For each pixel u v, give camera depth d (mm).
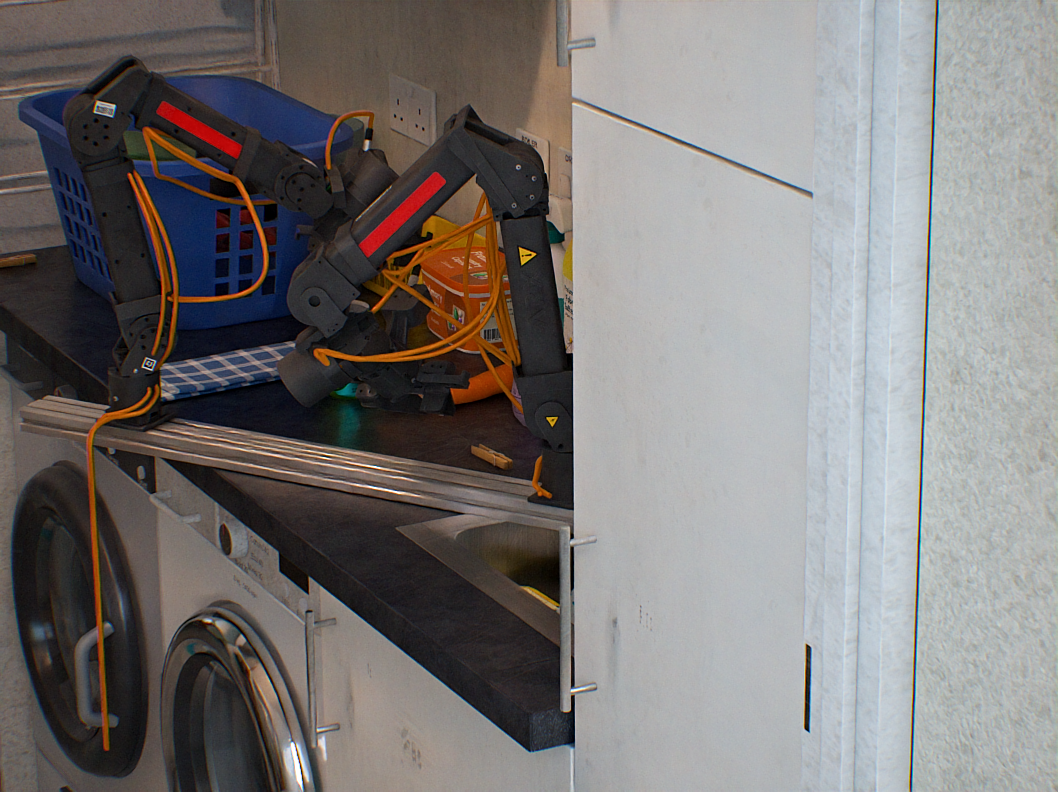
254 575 3714
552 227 3873
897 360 2089
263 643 3713
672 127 2576
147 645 4132
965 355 2056
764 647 2575
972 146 2011
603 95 2676
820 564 2208
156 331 3583
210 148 3546
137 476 4047
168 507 3880
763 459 2528
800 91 2389
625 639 2801
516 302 3284
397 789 3341
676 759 2748
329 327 3281
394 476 3455
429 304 3336
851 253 2084
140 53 4777
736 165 2503
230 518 3758
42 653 4472
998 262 2006
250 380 3862
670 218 2604
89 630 4507
